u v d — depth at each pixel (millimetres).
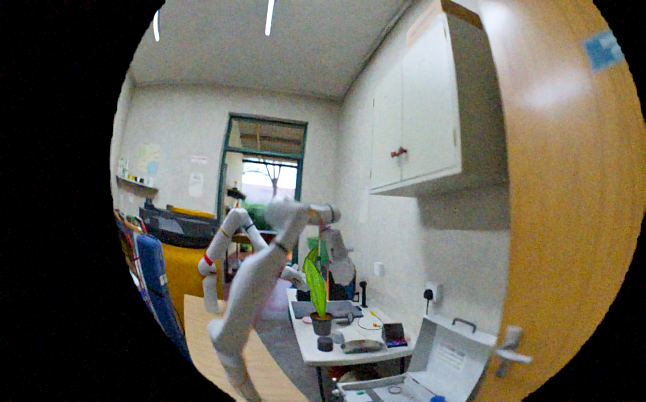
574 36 325
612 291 181
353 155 2557
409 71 997
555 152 409
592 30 260
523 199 482
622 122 235
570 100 369
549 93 423
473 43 793
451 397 584
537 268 409
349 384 745
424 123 856
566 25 339
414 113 928
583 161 340
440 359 828
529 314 389
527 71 481
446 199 1131
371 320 1340
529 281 420
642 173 169
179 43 1739
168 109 2398
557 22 363
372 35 2137
